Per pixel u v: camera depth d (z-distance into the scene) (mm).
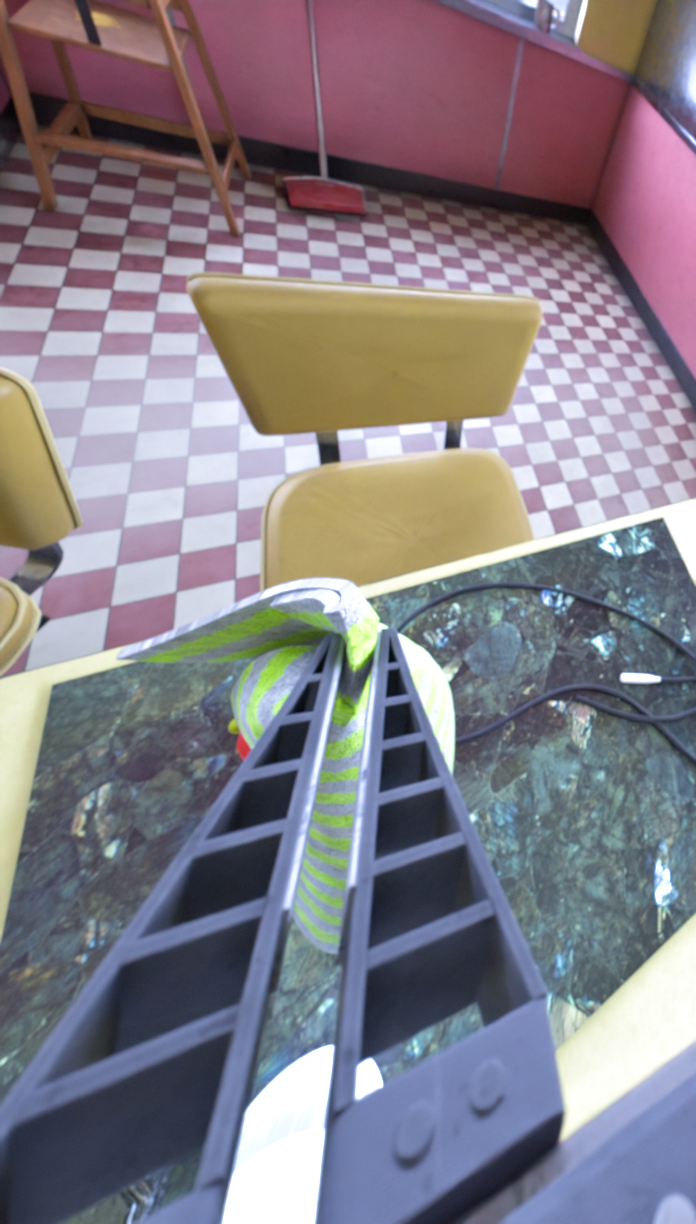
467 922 79
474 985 83
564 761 445
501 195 2738
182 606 1073
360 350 685
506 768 423
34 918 282
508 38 2193
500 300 773
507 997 77
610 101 2617
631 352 2455
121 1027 68
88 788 320
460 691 445
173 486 1213
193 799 336
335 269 1931
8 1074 251
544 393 1995
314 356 658
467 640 475
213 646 195
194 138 1968
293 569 681
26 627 557
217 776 347
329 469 794
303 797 93
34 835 299
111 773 328
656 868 424
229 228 1785
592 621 542
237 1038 62
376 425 798
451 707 255
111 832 312
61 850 300
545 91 2432
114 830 313
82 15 1320
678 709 521
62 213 1565
